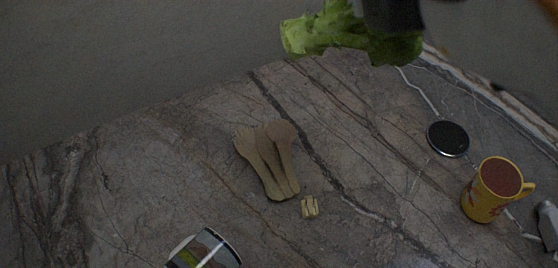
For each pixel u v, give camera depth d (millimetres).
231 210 688
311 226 672
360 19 415
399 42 411
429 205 700
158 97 1070
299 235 661
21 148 917
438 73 930
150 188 710
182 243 626
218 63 1099
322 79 903
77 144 769
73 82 884
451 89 896
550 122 840
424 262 629
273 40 1144
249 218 679
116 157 752
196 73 1082
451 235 661
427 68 940
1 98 790
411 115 839
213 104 847
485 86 908
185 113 829
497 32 144
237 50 1101
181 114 827
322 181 730
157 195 701
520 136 809
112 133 790
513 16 124
